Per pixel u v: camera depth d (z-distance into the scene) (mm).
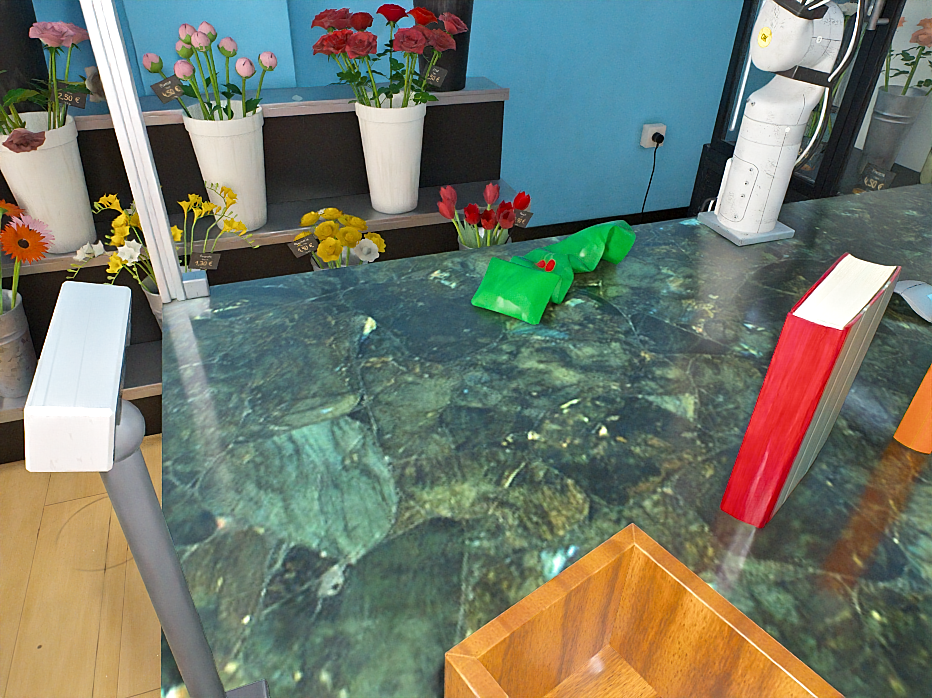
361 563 551
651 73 2577
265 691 450
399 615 513
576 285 947
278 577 538
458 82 2016
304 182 1990
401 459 652
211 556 553
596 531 584
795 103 965
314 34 2108
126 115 752
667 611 415
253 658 482
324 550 561
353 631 501
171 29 1845
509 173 2608
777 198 1048
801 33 896
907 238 1104
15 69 1624
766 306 911
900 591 541
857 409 732
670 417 714
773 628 511
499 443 674
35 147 1473
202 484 619
